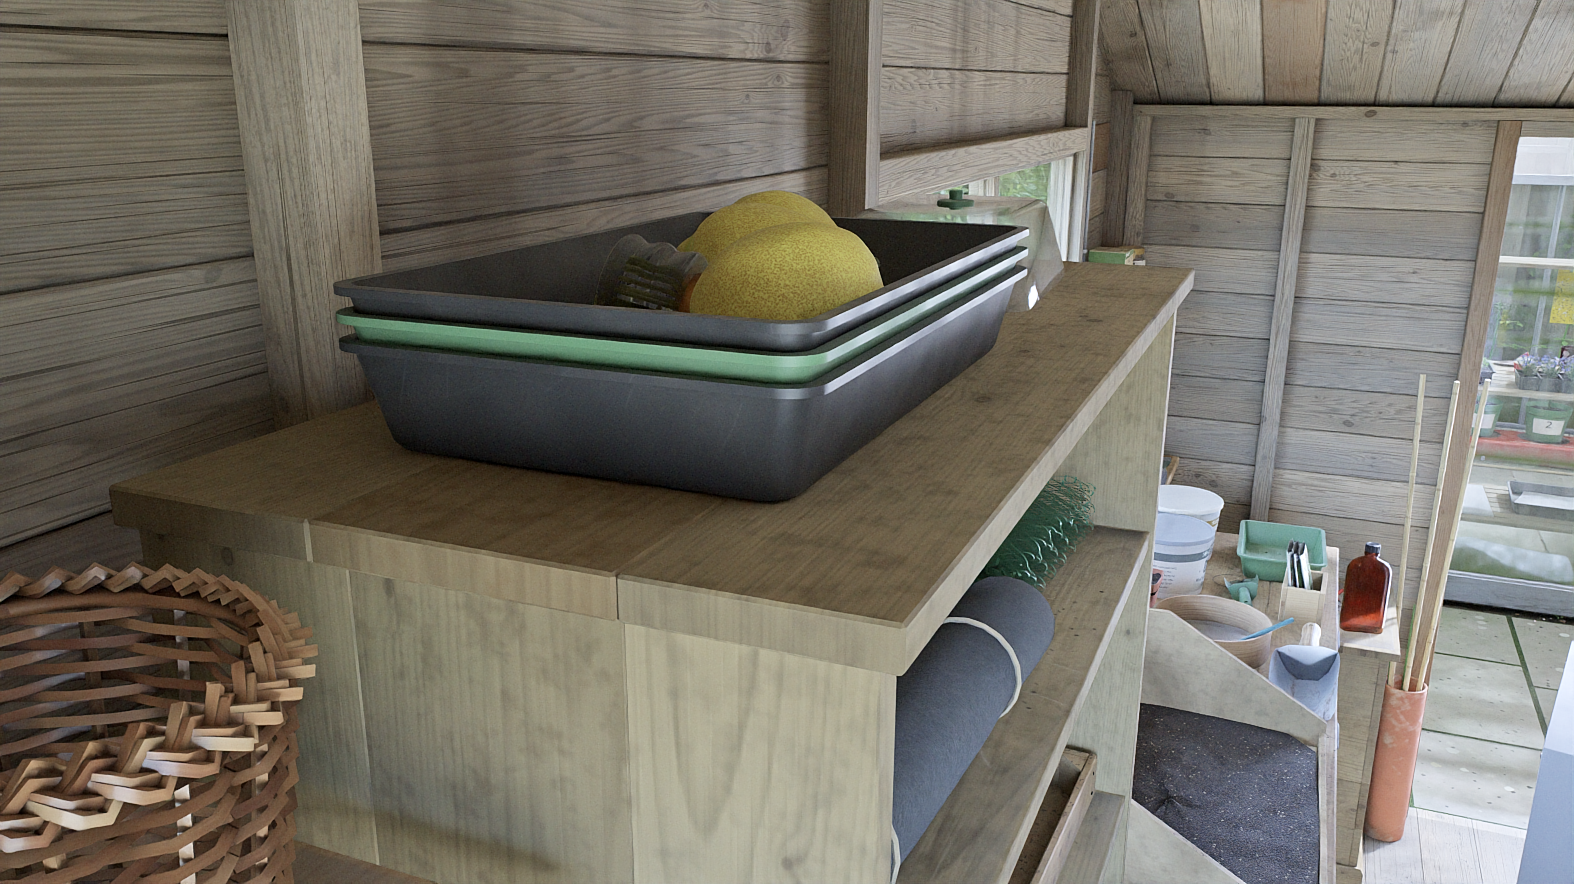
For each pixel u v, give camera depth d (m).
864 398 0.560
